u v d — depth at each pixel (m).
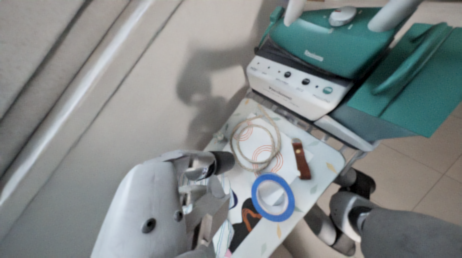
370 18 0.166
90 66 0.200
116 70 0.185
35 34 0.164
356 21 0.172
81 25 0.196
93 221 0.367
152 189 0.066
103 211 0.373
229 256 0.309
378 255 0.206
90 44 0.214
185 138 0.459
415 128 0.159
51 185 0.230
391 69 0.187
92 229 0.384
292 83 0.254
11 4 0.143
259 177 0.301
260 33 0.414
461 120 0.743
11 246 0.243
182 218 0.062
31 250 0.278
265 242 0.288
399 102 0.172
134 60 0.194
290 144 0.326
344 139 0.269
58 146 0.188
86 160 0.249
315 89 0.232
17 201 0.192
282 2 0.402
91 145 0.240
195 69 0.310
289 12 0.211
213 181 0.135
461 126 0.737
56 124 0.183
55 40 0.178
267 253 0.280
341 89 0.214
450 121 0.760
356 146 0.259
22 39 0.159
